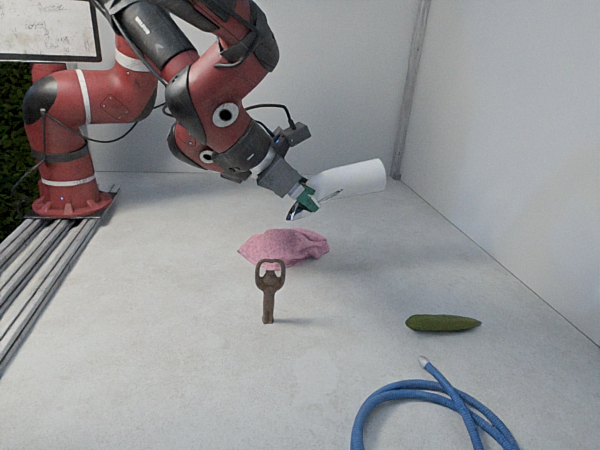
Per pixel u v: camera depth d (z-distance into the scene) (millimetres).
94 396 628
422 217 1383
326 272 1012
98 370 676
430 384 682
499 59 1113
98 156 1561
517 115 1046
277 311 854
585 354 797
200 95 588
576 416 657
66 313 802
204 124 615
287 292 920
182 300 866
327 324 826
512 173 1066
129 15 670
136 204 1316
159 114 1530
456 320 817
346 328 819
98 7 695
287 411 627
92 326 772
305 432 596
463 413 619
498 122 1119
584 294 854
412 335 813
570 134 886
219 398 641
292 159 1692
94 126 1511
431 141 1485
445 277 1029
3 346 669
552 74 933
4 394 620
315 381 686
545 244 957
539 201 975
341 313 863
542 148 964
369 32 1523
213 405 628
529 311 918
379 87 1620
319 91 1589
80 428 577
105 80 1006
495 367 747
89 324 777
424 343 794
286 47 1499
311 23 1478
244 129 642
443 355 766
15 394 621
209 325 798
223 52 542
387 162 1768
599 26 815
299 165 1709
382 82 1613
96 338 744
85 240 1053
